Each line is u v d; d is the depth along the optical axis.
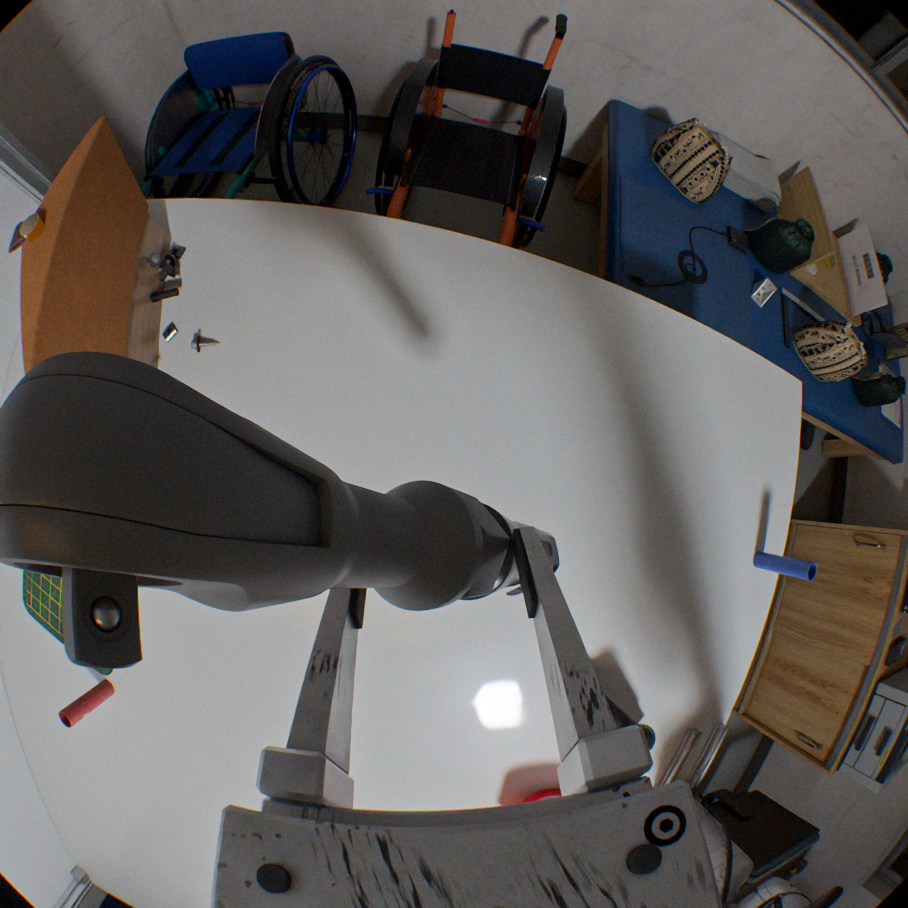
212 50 0.561
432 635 0.414
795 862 0.639
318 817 0.055
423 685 0.410
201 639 0.380
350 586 0.083
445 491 0.115
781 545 0.481
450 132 0.877
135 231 0.294
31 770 0.288
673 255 0.853
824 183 0.804
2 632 0.318
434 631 0.415
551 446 0.439
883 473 1.165
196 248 0.398
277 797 0.056
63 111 0.406
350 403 0.415
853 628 0.895
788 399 0.494
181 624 0.378
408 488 0.114
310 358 0.412
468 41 0.791
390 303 0.424
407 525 0.094
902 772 0.473
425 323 0.428
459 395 0.429
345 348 0.417
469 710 0.415
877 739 0.559
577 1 0.558
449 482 0.424
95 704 0.303
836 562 1.083
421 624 0.414
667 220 0.859
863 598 0.893
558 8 0.600
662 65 0.696
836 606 1.018
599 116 1.010
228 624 0.386
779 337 0.900
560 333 0.446
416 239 0.431
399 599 0.106
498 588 0.141
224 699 0.379
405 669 0.409
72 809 0.298
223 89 0.874
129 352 0.326
